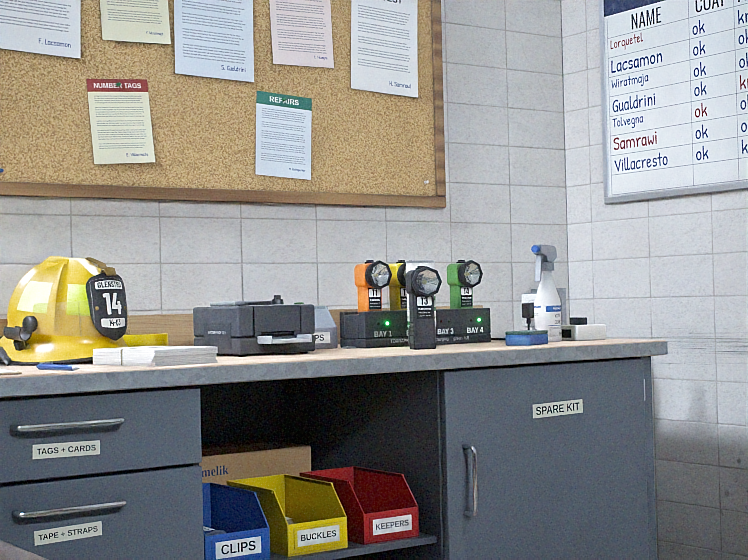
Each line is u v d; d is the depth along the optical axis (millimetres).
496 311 3622
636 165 3545
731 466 3302
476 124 3598
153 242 3020
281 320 2692
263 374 2384
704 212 3366
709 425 3358
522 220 3687
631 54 3556
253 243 3175
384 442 2823
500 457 2732
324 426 3023
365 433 2883
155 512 2270
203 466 2742
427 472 2696
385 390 2818
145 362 2307
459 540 2662
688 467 3419
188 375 2296
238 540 2425
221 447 2911
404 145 3435
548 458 2811
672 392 3462
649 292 3526
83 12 2921
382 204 3377
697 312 3387
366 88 3364
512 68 3682
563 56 3793
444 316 3069
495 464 2724
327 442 3013
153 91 3016
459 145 3561
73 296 2509
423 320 2785
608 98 3630
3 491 2115
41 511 2112
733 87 3269
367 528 2598
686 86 3396
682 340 3430
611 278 3642
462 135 3568
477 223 3592
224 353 2684
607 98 3633
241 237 3158
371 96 3377
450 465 2654
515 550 2749
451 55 3553
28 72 2843
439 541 2665
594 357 2876
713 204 3339
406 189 3435
